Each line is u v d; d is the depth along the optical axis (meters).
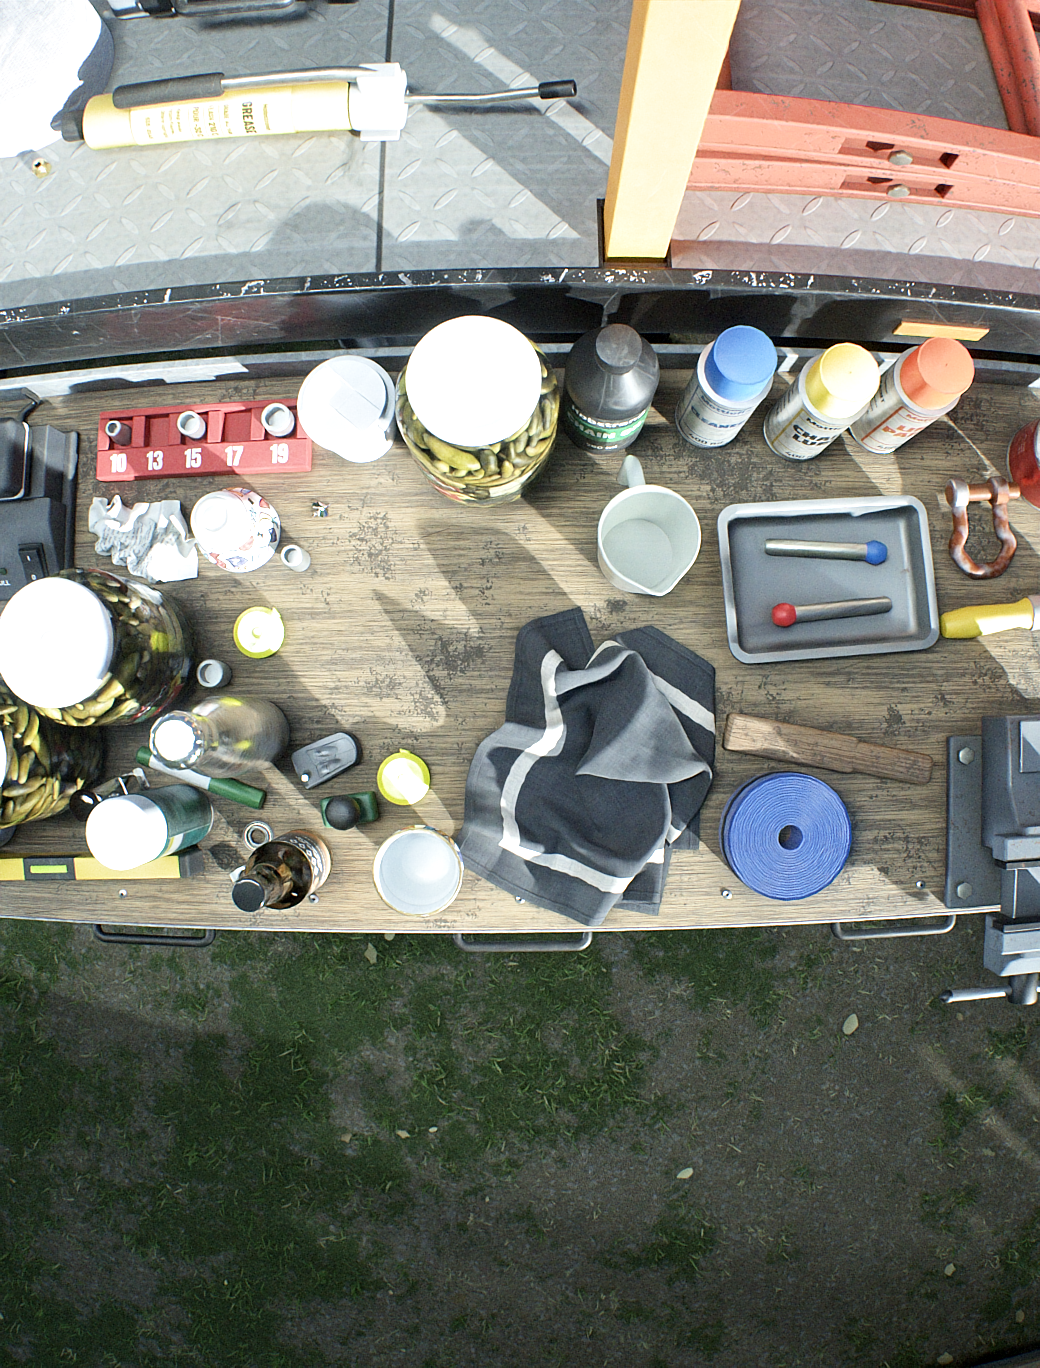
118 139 0.850
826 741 1.010
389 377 0.960
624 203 0.770
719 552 1.056
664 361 1.035
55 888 1.048
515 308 0.920
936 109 0.886
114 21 0.889
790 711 1.052
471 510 1.057
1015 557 1.056
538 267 0.870
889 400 0.932
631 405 0.896
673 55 0.558
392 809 1.050
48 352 0.954
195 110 0.832
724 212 0.882
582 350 0.887
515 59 0.886
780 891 0.998
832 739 1.010
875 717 1.052
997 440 1.059
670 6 0.504
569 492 1.057
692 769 1.002
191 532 1.056
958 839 1.035
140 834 0.863
